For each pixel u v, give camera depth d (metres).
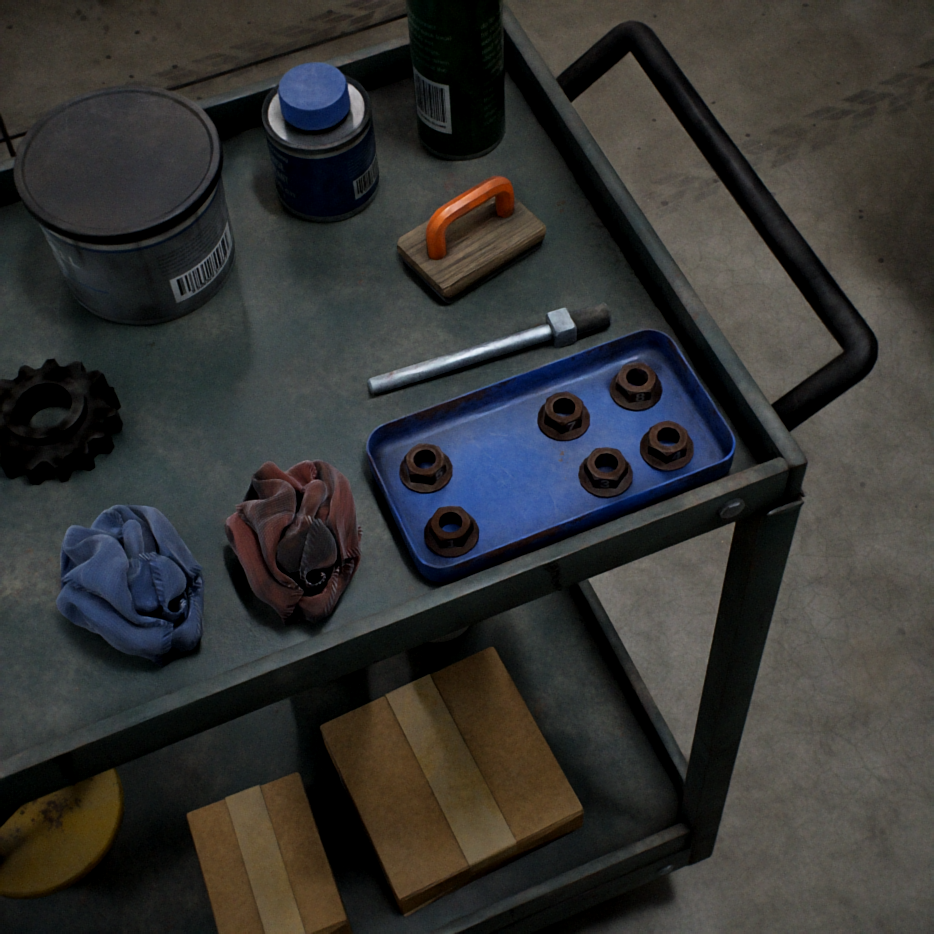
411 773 1.471
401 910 1.434
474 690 1.515
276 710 1.563
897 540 1.865
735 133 2.249
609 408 1.011
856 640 1.795
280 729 1.551
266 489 0.938
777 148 2.228
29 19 2.454
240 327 1.068
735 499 0.948
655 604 1.833
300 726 1.552
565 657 1.579
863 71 2.302
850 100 2.272
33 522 0.988
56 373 1.030
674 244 2.140
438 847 1.431
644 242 1.055
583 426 1.000
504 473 0.987
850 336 1.002
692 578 1.849
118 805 1.411
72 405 1.005
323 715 1.557
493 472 0.988
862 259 2.107
